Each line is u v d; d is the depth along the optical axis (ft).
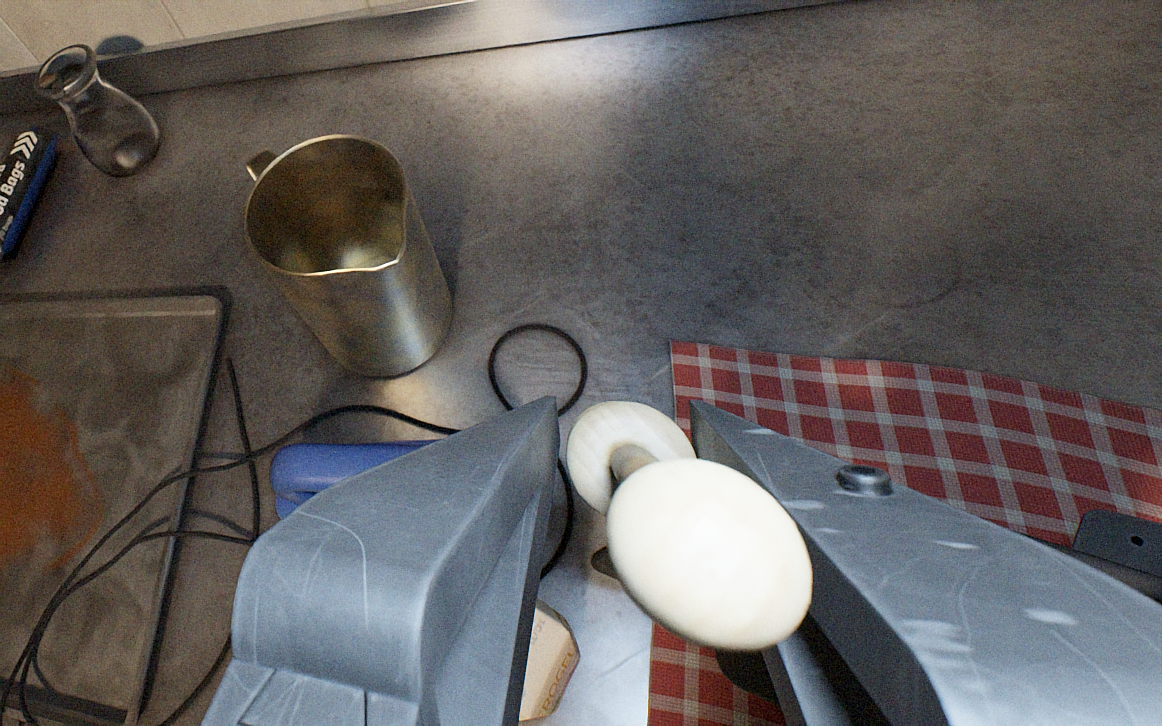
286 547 0.241
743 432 0.325
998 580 0.190
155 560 1.566
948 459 1.143
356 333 1.437
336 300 1.329
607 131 1.759
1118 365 1.131
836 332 1.310
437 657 0.218
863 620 0.192
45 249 2.344
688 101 1.717
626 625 1.183
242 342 1.824
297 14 2.214
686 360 1.378
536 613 0.970
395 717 0.201
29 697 1.498
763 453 0.297
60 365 2.011
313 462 1.283
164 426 1.760
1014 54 1.477
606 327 1.483
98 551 1.632
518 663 0.310
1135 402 1.098
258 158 1.545
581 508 1.308
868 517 0.232
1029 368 1.172
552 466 0.399
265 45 2.274
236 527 1.547
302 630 0.221
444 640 0.225
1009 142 1.383
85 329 2.054
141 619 1.501
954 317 1.253
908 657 0.169
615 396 1.397
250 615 0.230
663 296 1.473
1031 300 1.224
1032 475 1.095
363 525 0.255
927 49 1.556
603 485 0.390
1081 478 1.071
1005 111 1.419
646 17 1.865
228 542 1.534
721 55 1.755
